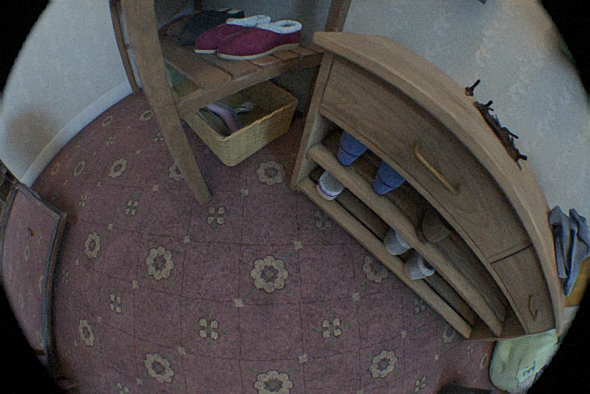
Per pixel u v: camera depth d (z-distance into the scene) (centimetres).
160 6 53.0
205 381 27.7
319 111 34.3
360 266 51.5
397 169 29.6
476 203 20.3
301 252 51.4
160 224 47.8
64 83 33.8
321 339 39.4
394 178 34.4
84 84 47.0
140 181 53.2
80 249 34.6
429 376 31.1
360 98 26.5
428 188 26.5
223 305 40.6
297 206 58.5
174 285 40.2
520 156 15.6
